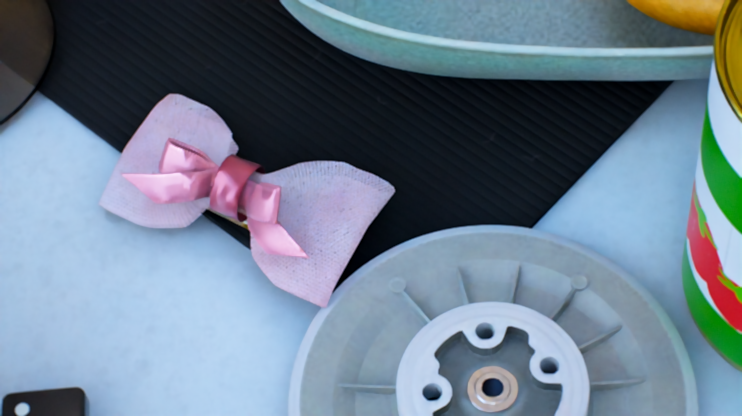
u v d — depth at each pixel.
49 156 0.532
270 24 0.550
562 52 0.476
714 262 0.445
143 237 0.513
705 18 0.486
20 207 0.522
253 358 0.488
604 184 0.511
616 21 0.532
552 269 0.487
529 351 0.469
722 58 0.403
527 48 0.477
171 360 0.490
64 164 0.530
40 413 0.474
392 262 0.491
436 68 0.497
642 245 0.499
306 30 0.548
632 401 0.467
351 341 0.478
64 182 0.526
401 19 0.538
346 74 0.537
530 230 0.495
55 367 0.491
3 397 0.478
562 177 0.510
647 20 0.532
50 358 0.493
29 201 0.523
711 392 0.472
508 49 0.477
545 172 0.512
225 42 0.547
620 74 0.490
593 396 0.468
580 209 0.507
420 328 0.482
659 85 0.526
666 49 0.475
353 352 0.477
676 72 0.487
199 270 0.505
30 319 0.500
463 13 0.538
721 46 0.405
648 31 0.529
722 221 0.428
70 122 0.538
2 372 0.491
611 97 0.525
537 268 0.488
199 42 0.548
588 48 0.476
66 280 0.507
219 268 0.505
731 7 0.410
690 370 0.470
